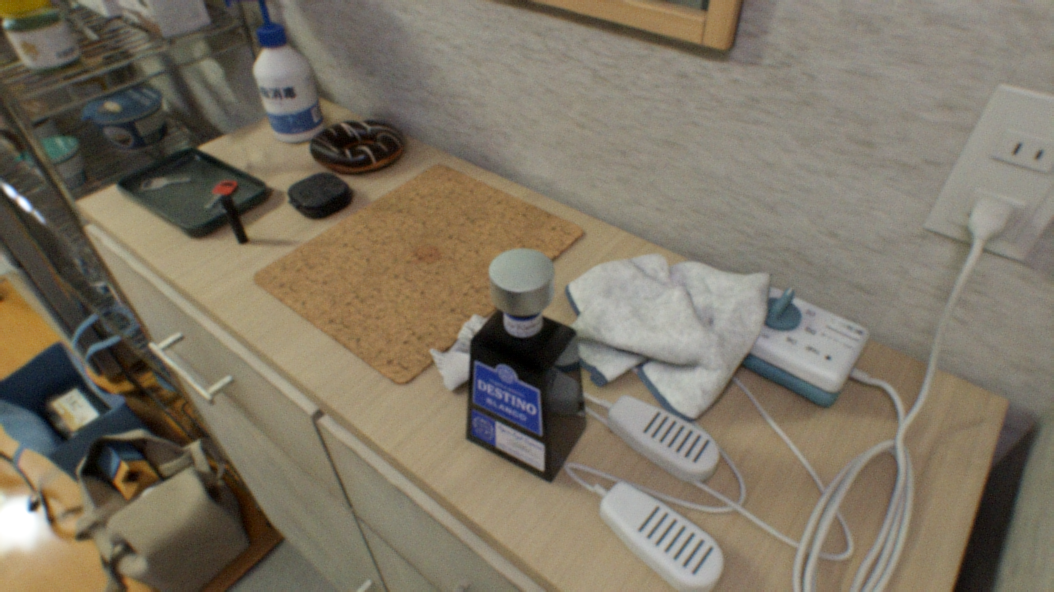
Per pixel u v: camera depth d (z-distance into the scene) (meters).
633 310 0.528
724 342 0.490
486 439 0.475
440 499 0.470
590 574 0.420
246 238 0.685
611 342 0.525
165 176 0.782
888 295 0.549
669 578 0.405
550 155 0.720
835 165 0.515
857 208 0.524
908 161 0.478
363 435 0.508
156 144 1.222
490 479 0.472
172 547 1.245
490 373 0.423
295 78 0.788
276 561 1.385
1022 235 0.451
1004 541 0.455
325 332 0.583
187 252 0.678
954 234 0.481
